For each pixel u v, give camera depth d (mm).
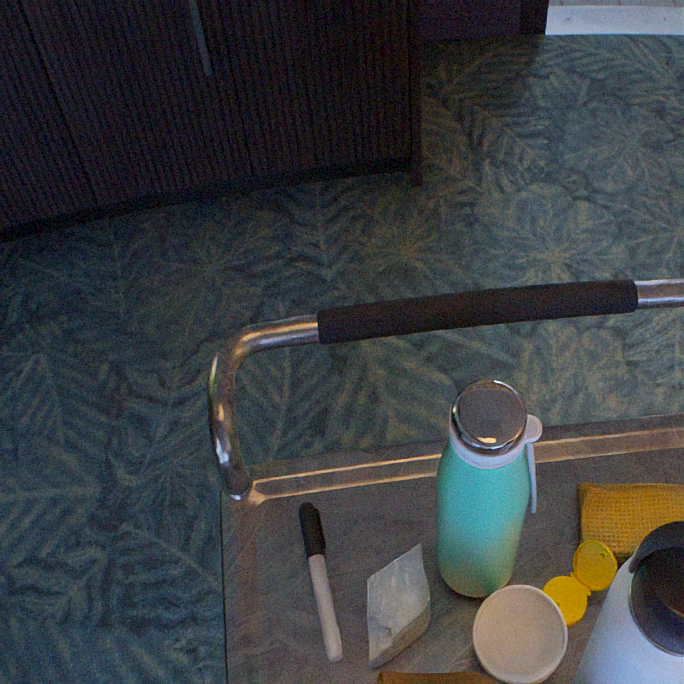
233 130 1828
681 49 2345
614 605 534
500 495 593
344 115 1854
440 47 2297
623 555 743
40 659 1661
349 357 1913
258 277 1985
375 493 774
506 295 741
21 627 1681
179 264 1996
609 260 2033
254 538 756
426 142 2153
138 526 1763
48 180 1821
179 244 2018
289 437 1841
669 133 2204
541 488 781
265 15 1569
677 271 2032
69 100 1638
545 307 747
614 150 2169
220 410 702
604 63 2299
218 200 2069
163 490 1792
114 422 1844
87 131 1727
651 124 2213
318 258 2007
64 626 1686
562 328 1958
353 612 737
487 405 547
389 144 1955
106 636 1682
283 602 738
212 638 1689
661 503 756
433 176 2109
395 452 778
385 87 1799
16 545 1741
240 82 1710
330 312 730
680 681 522
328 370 1900
